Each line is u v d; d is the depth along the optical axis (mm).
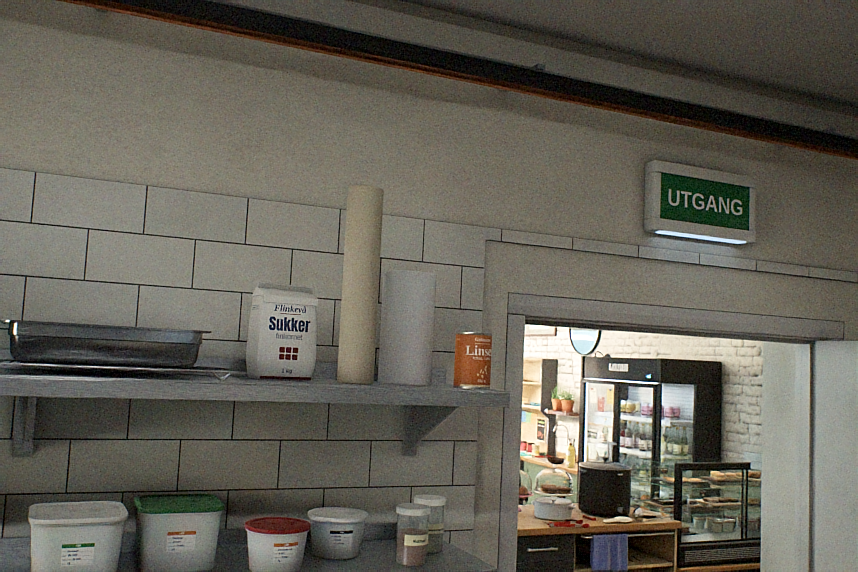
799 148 2245
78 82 1585
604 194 2071
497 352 1919
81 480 1537
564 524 4889
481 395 1550
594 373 7230
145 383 1309
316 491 1717
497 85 1864
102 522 1322
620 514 5291
